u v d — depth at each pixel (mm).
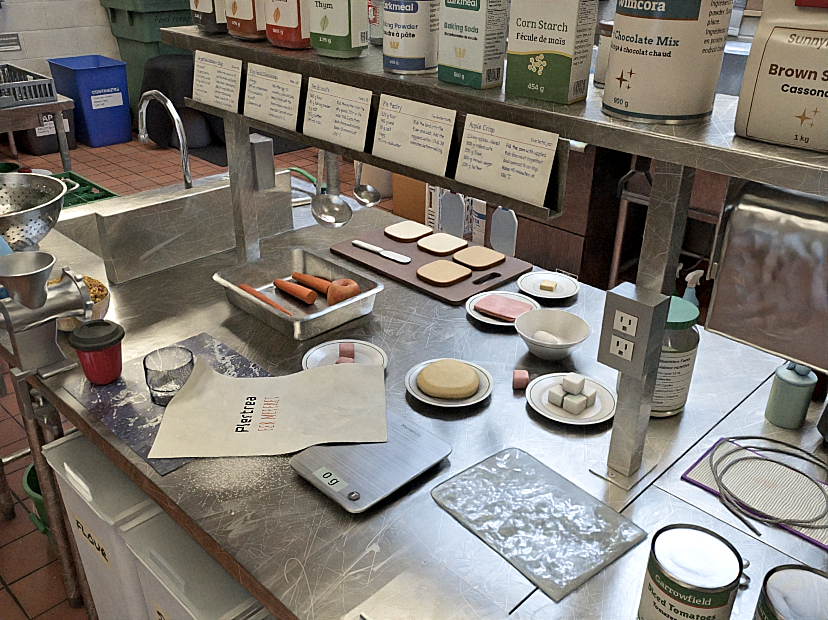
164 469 1216
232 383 1435
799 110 802
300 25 1322
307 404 1379
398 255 1944
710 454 1263
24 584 2168
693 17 854
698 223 4022
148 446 1267
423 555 1063
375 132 1181
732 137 859
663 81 886
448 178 1081
